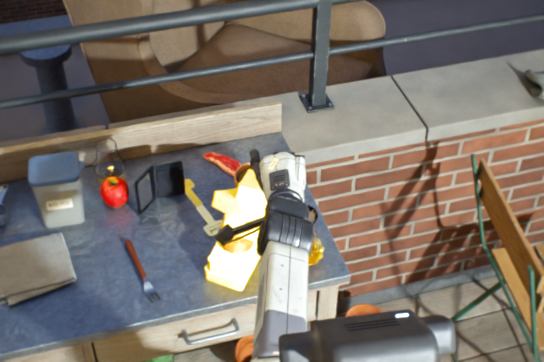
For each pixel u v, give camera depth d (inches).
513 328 106.15
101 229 71.03
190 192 74.61
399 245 102.04
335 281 67.39
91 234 70.58
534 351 80.03
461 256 107.59
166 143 77.99
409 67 150.37
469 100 92.02
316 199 91.86
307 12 120.93
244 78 113.30
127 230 70.97
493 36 158.51
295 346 31.25
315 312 71.88
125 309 64.53
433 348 29.24
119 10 101.19
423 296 109.99
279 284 43.95
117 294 65.66
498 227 82.51
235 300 65.32
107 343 65.59
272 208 49.51
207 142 79.42
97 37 76.95
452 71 96.23
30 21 154.19
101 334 63.08
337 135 87.15
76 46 154.49
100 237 70.32
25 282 65.87
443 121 89.12
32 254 68.14
